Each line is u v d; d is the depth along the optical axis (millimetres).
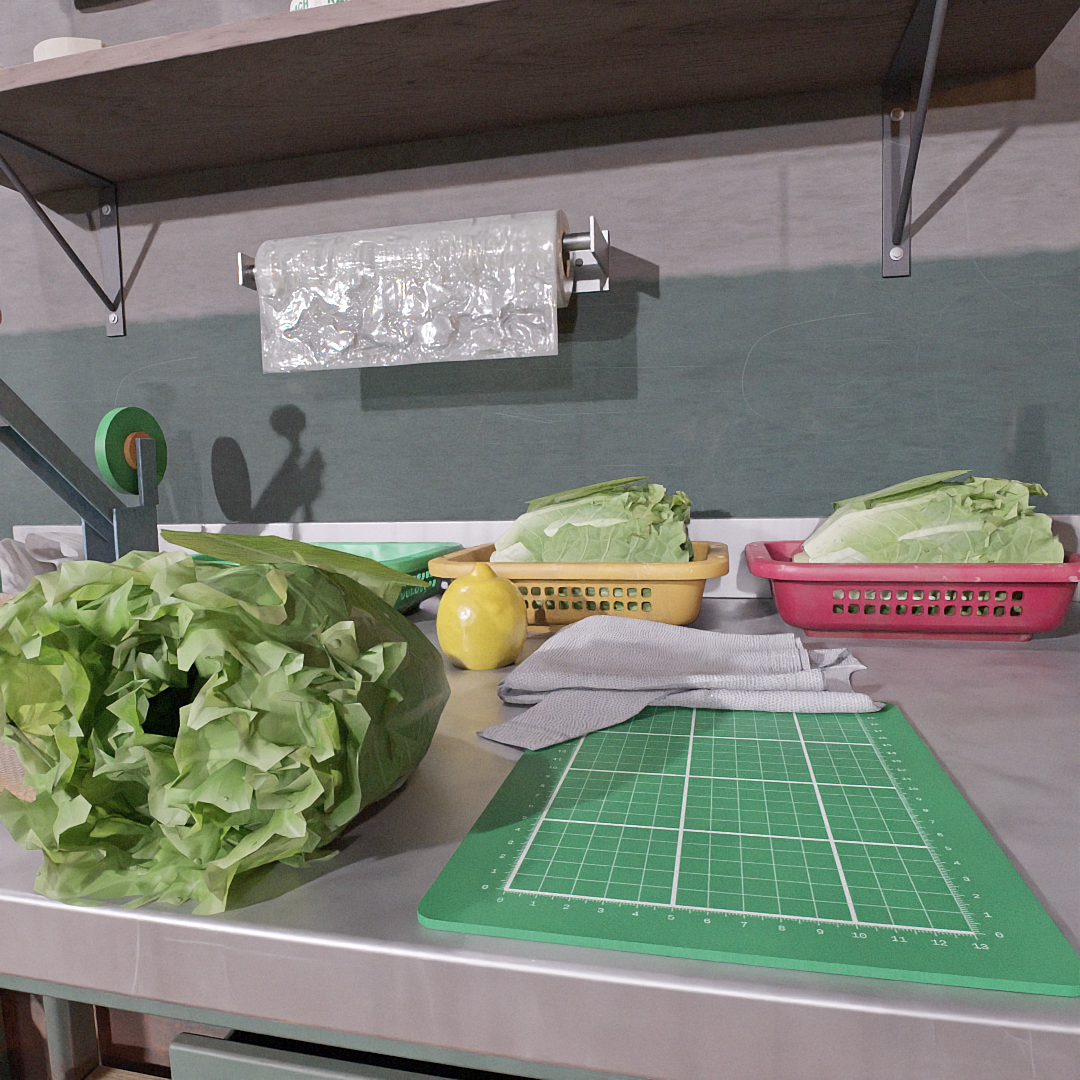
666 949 208
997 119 702
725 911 223
